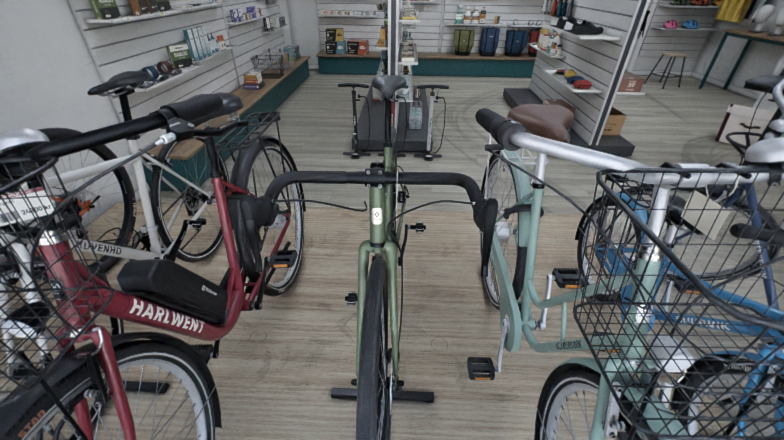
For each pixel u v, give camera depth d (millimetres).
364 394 675
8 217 598
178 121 549
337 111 4398
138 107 2598
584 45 3415
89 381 691
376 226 901
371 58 5874
